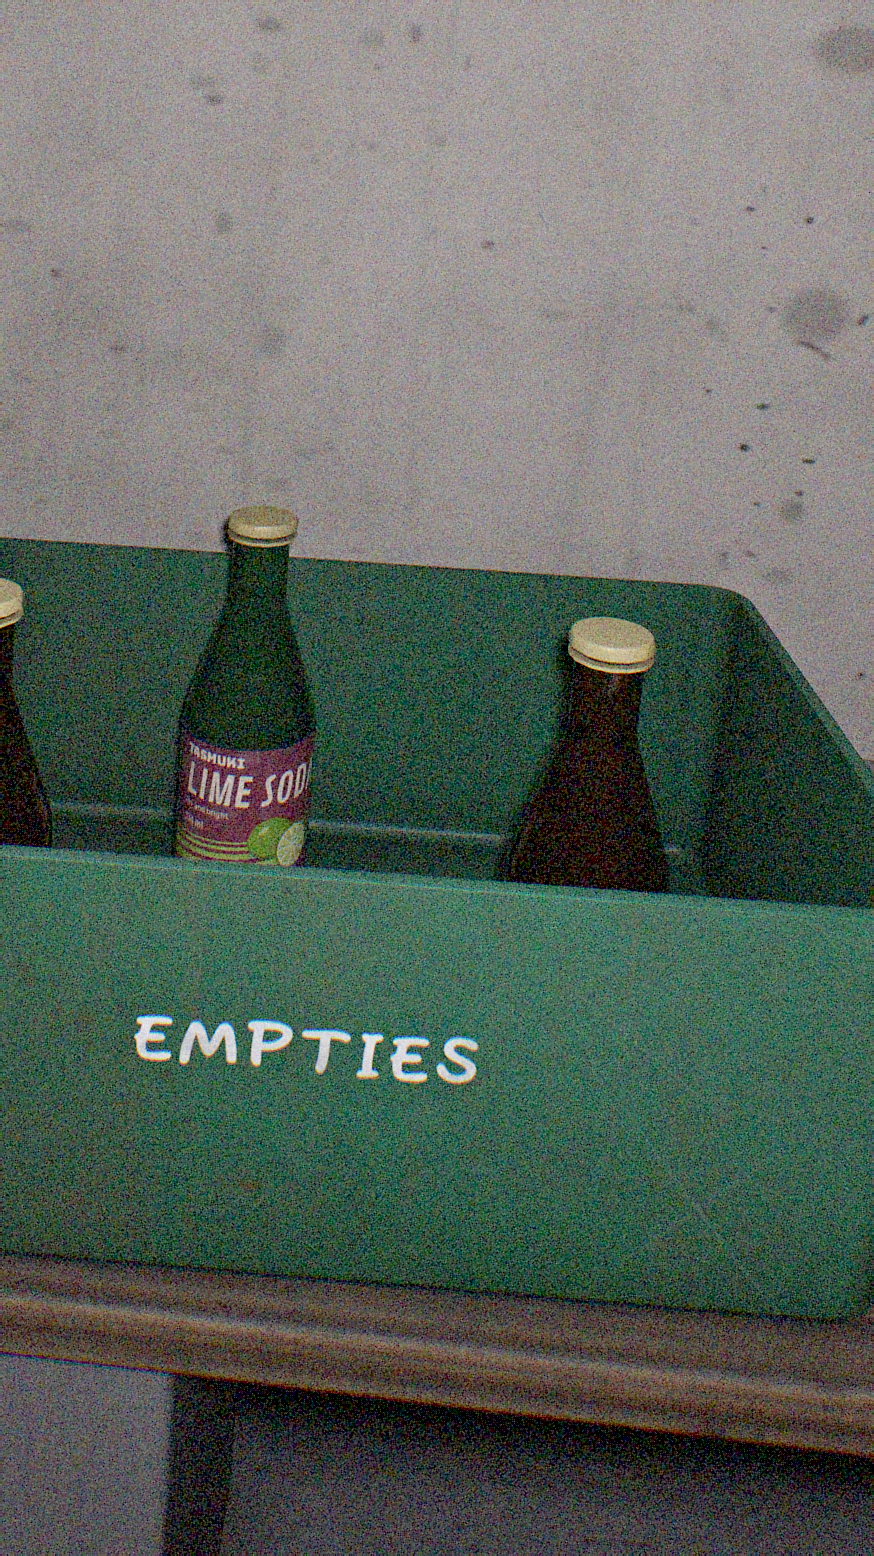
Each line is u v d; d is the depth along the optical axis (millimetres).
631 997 419
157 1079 430
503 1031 423
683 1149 428
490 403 731
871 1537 753
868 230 706
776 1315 438
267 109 720
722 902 416
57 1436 448
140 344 740
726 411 723
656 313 719
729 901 416
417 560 745
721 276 714
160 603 694
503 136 713
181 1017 426
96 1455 447
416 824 699
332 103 717
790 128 702
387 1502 756
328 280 729
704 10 698
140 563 692
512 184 716
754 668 636
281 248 728
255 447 743
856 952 414
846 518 726
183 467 748
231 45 717
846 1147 426
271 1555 725
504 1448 790
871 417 718
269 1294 438
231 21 715
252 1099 430
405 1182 433
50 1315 431
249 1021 426
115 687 698
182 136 725
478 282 723
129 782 702
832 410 719
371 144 718
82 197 732
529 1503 760
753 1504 767
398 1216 436
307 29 713
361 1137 431
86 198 732
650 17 700
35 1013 428
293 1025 425
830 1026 419
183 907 420
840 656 736
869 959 414
